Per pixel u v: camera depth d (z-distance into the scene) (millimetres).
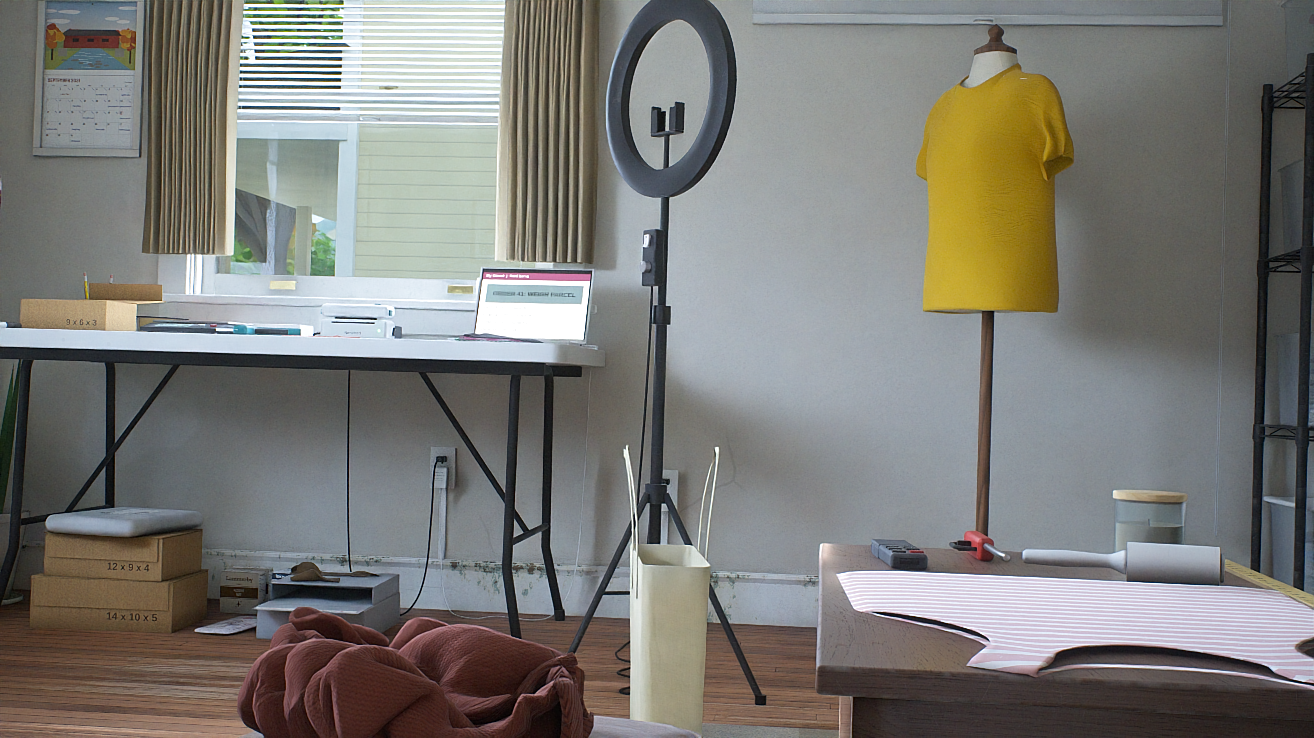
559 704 1114
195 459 4574
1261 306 4204
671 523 4418
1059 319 4309
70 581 3932
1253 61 4263
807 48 4397
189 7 4521
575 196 4387
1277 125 4253
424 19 4508
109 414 4426
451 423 4492
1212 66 4274
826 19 4364
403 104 4512
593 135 4423
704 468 4410
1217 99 4272
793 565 4378
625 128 3510
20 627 3942
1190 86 4280
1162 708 1214
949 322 4341
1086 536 4291
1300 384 3822
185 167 4504
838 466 4369
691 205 4426
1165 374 4275
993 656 1273
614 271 4447
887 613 1547
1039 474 4308
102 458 4606
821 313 4381
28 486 4630
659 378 3370
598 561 4439
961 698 1231
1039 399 4311
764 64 4409
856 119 4379
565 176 4390
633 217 4444
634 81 4449
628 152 3480
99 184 4620
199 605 4119
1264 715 1206
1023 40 4332
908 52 4366
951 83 4351
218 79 4489
